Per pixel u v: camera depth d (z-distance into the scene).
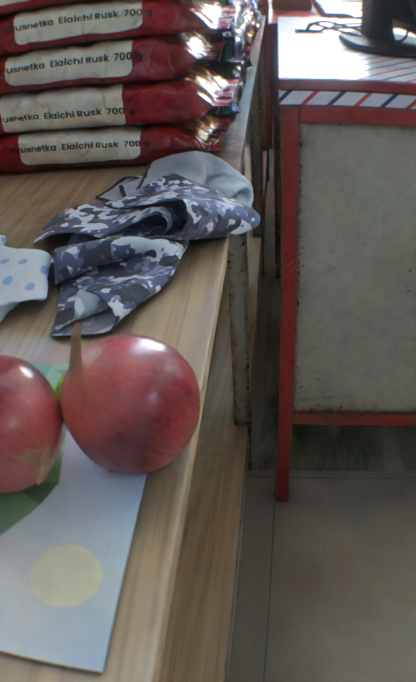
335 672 0.859
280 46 0.969
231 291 0.983
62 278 0.509
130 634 0.261
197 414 0.325
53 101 0.697
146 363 0.306
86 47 0.664
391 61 0.859
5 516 0.318
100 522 0.315
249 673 0.874
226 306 1.498
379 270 0.847
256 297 1.523
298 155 0.751
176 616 0.838
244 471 1.095
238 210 0.569
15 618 0.264
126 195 0.666
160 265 0.509
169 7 0.616
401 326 0.901
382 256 0.833
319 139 0.742
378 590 0.985
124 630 0.263
